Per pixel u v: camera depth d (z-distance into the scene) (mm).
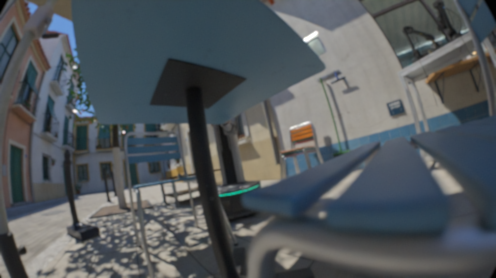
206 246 768
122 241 795
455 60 401
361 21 1439
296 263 490
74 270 311
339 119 1994
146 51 251
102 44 177
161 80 365
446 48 355
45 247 351
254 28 267
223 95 558
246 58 370
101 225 1104
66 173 947
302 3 2082
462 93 566
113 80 290
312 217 66
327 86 2075
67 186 927
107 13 126
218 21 233
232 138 1530
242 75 453
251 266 89
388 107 1428
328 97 2087
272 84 550
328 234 51
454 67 481
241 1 195
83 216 1391
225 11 212
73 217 889
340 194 58
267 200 82
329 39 1900
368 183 58
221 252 388
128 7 138
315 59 407
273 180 2959
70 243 558
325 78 2079
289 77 512
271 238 75
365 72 1601
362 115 1728
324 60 2039
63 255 383
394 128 1397
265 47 336
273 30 279
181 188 4541
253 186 1247
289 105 2639
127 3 130
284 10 2405
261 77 486
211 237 399
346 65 1792
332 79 1997
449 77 681
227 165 1520
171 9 177
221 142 1552
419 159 56
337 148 2046
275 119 2901
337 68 1906
